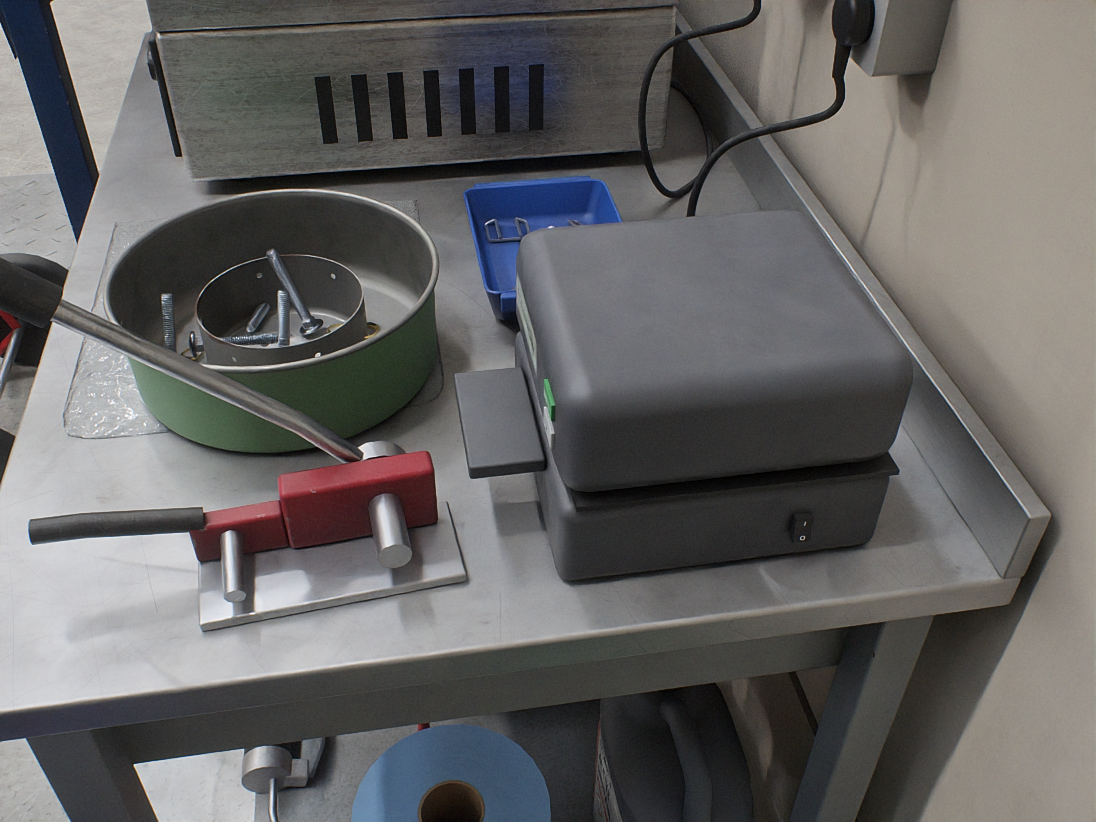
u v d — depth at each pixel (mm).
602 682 811
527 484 764
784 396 616
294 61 1008
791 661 836
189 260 901
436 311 930
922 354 790
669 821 1009
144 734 756
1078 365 643
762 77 1110
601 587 691
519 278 726
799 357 621
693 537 680
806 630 698
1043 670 712
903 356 629
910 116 813
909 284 841
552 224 1039
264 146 1057
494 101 1068
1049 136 648
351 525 700
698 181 844
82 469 772
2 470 1786
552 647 663
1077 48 615
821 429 637
